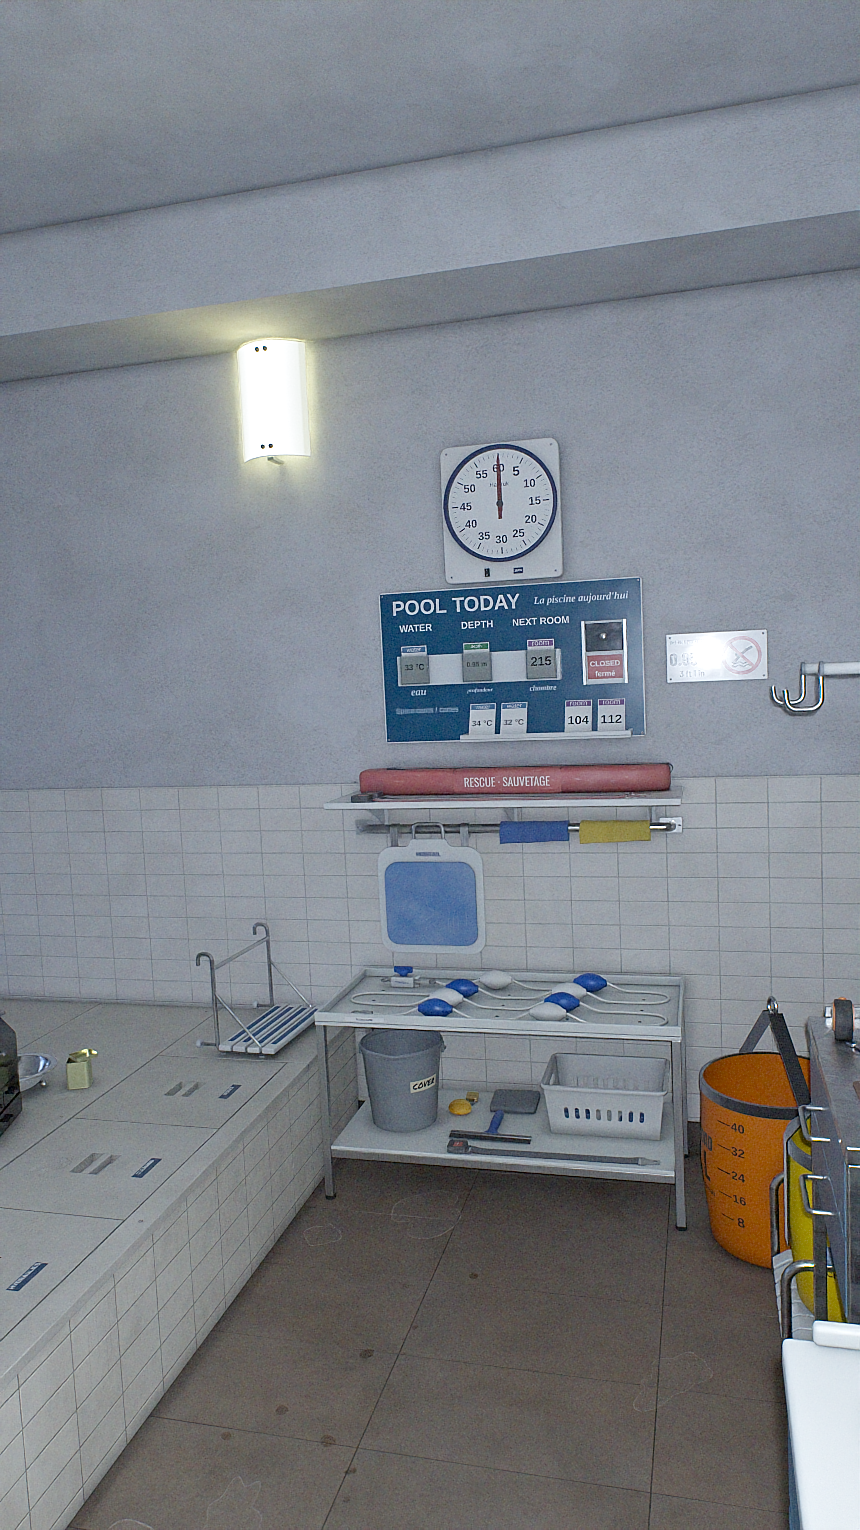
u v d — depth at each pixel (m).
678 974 3.308
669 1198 3.070
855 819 3.128
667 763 3.149
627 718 3.262
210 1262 2.544
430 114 2.611
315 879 3.589
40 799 3.833
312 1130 3.207
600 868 3.336
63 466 3.680
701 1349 2.390
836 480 3.053
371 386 3.374
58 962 3.882
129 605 3.669
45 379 3.665
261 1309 2.619
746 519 3.126
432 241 2.860
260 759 3.600
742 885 3.230
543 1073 3.451
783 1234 2.651
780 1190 2.632
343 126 2.649
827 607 3.093
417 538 3.385
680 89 2.550
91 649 3.723
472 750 3.408
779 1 2.224
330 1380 2.344
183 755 3.673
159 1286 2.310
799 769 3.158
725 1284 2.634
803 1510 0.844
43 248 3.155
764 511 3.111
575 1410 2.214
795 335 3.043
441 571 3.376
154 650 3.661
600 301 3.159
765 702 3.164
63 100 2.473
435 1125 3.246
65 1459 1.965
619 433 3.194
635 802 2.980
